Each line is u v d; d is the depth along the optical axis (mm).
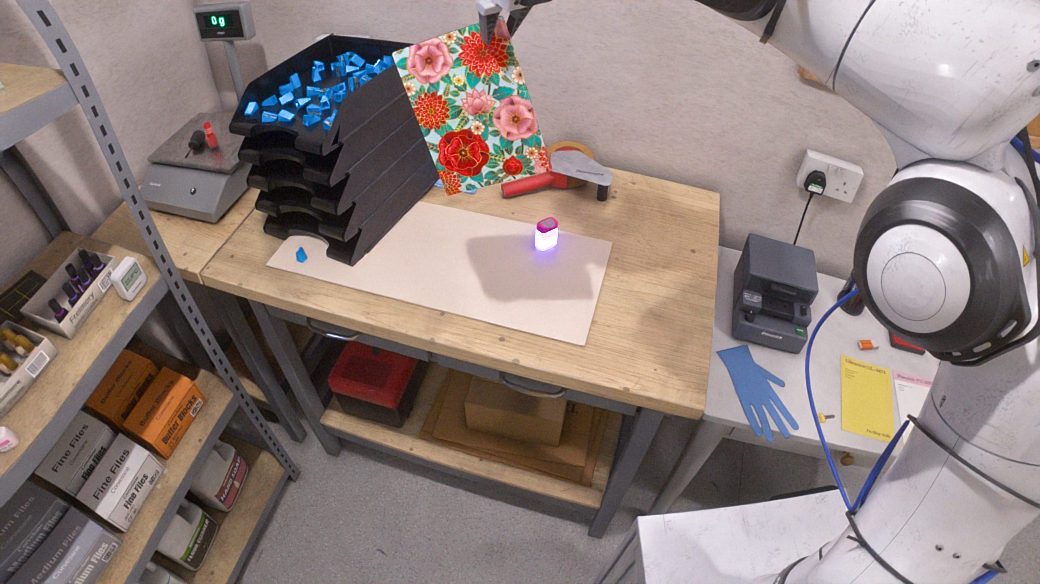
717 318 1217
